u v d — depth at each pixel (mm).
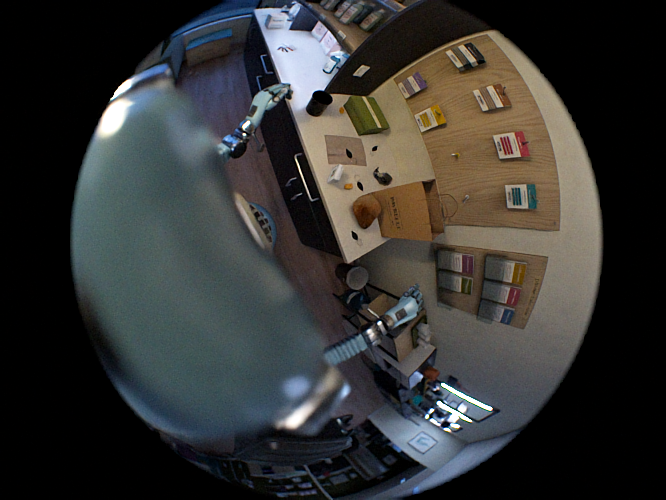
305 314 105
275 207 1337
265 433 341
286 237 1405
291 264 1444
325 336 1669
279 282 92
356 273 1617
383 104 639
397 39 217
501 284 470
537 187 227
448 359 942
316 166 598
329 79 568
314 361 78
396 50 285
